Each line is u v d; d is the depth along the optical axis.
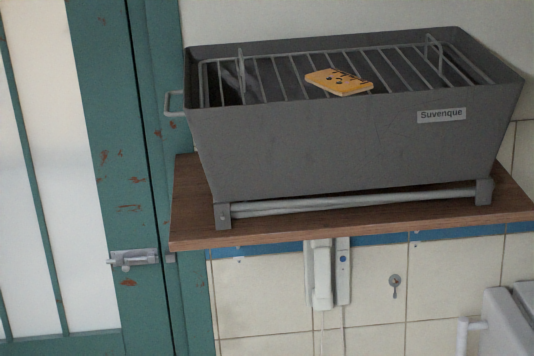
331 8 1.314
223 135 1.056
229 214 1.130
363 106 1.053
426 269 1.571
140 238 1.486
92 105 1.357
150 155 1.409
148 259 1.490
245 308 1.576
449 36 1.336
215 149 1.069
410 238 1.534
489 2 1.333
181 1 1.287
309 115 1.052
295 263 1.537
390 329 1.633
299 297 1.576
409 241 1.539
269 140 1.070
